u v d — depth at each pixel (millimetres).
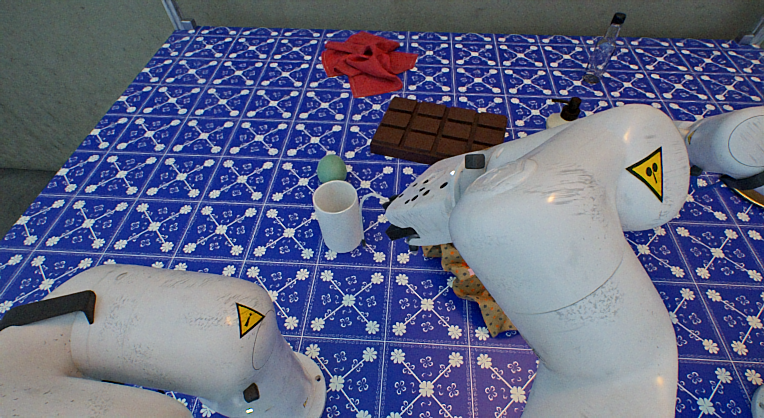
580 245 166
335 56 1071
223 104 941
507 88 978
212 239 696
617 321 177
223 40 1130
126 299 287
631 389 185
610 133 201
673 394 180
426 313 608
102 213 734
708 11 1120
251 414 385
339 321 600
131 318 279
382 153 824
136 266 326
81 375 293
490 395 534
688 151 495
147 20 1292
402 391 537
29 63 1474
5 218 1820
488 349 573
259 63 1053
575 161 180
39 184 1953
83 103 1613
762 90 968
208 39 1134
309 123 896
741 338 582
